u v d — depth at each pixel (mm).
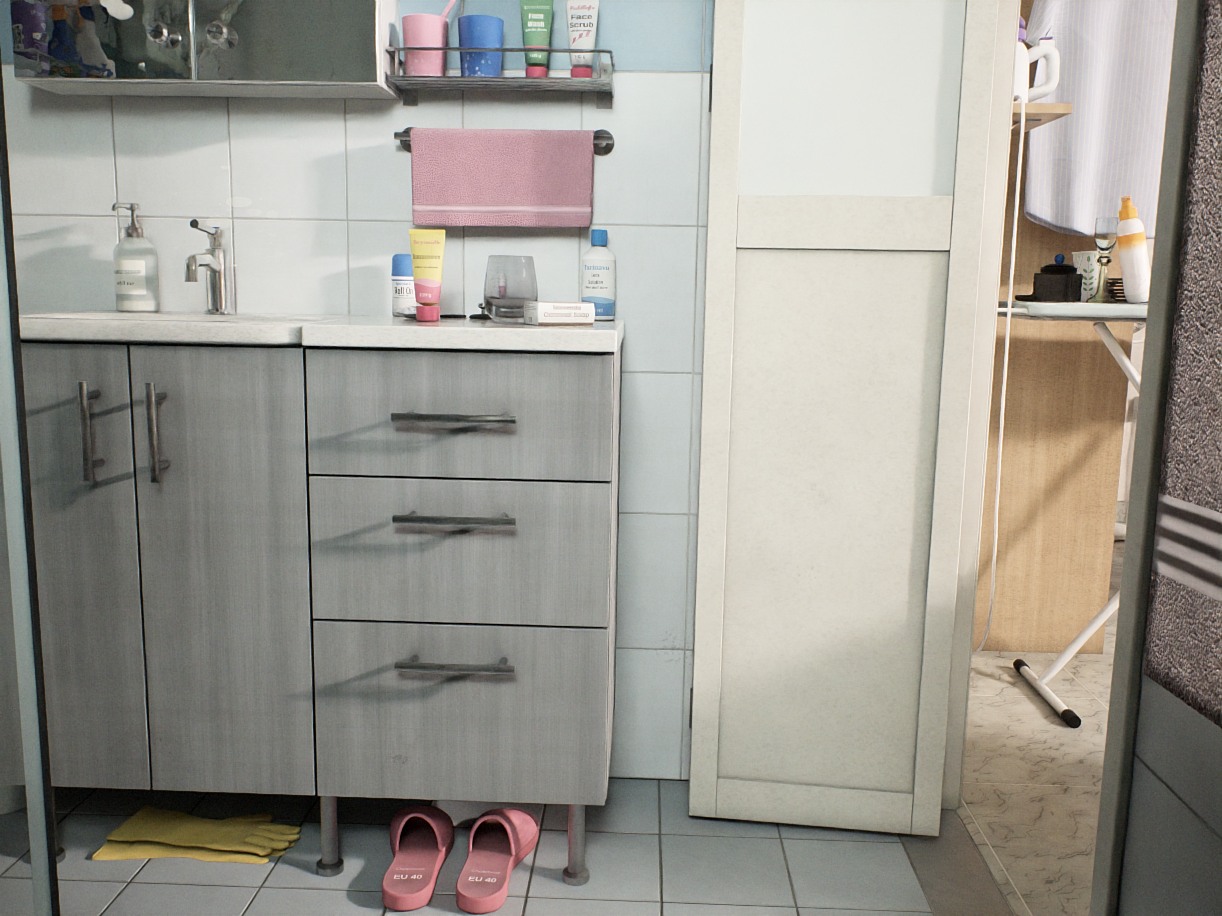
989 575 2708
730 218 1663
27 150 1856
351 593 1537
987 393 1784
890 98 1612
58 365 1499
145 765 1590
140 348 1491
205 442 1509
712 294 1684
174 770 1590
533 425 1489
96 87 1753
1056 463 2658
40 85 1744
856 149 1630
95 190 1863
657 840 1778
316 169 1843
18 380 710
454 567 1525
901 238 1633
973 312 1634
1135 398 4215
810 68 1621
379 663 1552
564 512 1507
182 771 1589
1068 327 2604
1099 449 2648
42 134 1851
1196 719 849
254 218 1862
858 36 1605
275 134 1837
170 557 1538
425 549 1522
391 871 1618
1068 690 2480
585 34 1728
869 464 1699
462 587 1529
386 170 1840
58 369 1500
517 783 1573
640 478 1909
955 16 1582
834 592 1739
